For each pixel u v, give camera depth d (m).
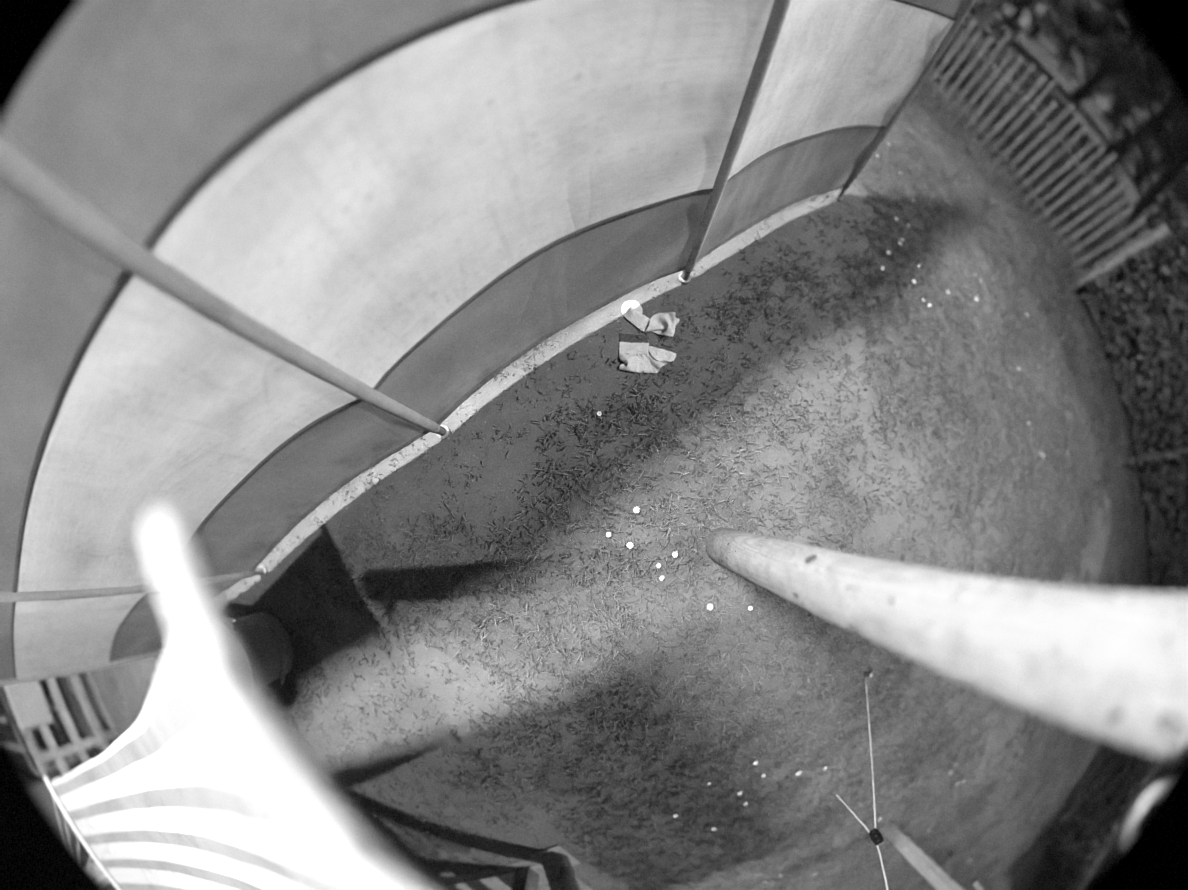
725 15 0.352
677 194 0.786
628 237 0.884
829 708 0.985
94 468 0.291
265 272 0.351
